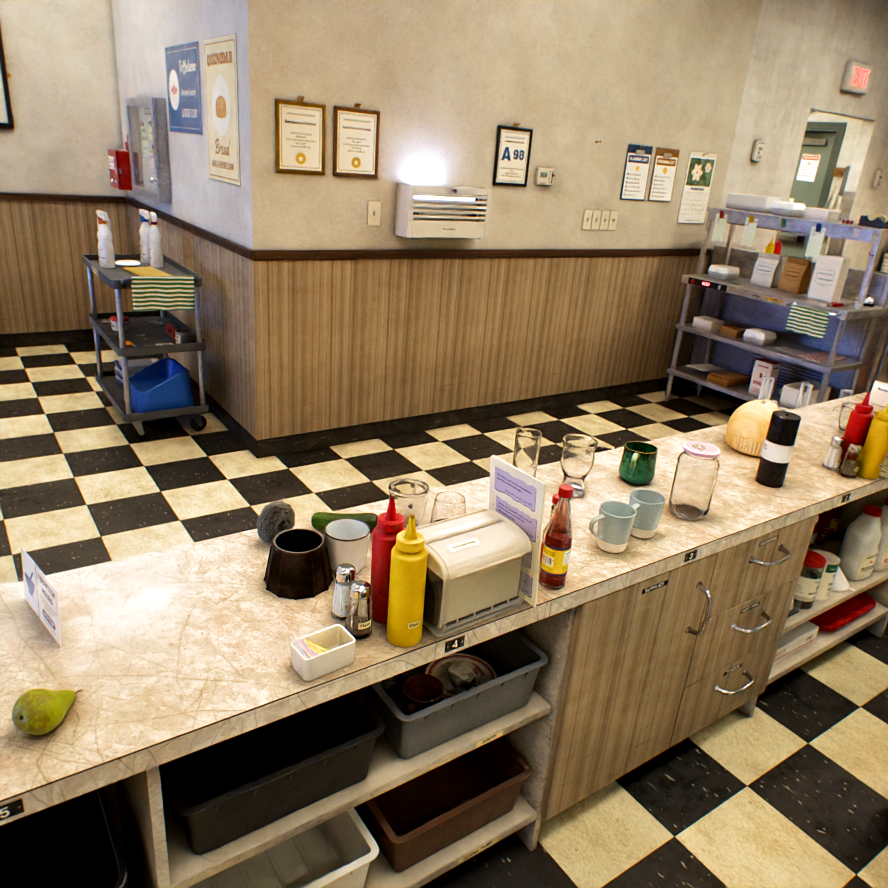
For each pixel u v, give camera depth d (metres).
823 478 2.069
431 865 1.538
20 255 4.919
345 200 3.481
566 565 1.403
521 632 1.627
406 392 4.087
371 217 3.585
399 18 3.321
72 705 1.034
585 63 3.999
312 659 1.102
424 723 1.376
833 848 1.811
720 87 4.666
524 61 3.774
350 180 3.460
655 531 1.649
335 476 3.576
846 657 2.550
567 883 1.663
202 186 3.763
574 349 4.743
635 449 1.960
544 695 1.592
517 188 4.033
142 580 1.331
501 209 4.022
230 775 1.331
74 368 4.779
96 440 3.738
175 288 3.487
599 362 4.927
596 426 4.576
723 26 4.493
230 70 3.196
